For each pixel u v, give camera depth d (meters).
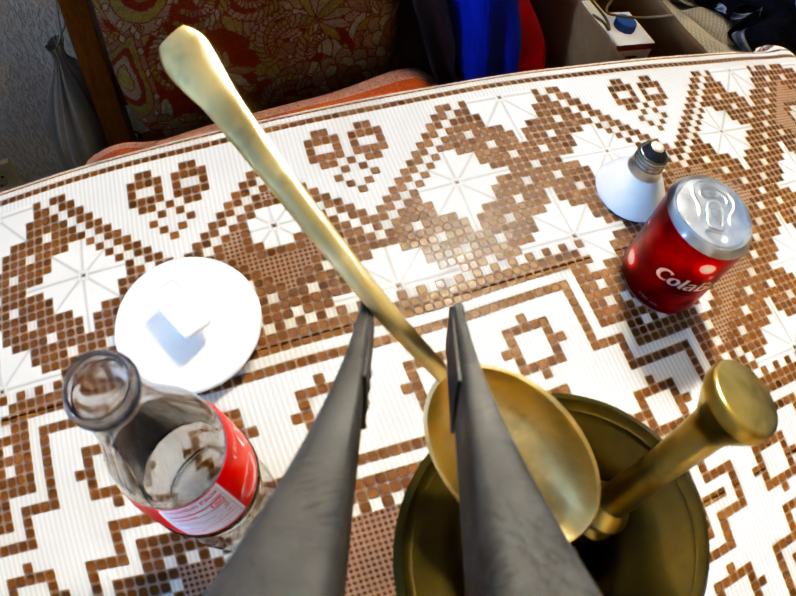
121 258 0.423
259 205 0.450
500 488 0.130
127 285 0.412
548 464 0.228
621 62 0.558
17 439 0.358
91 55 0.697
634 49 0.762
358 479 0.366
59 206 0.440
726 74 0.565
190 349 0.378
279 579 0.107
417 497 0.235
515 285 0.433
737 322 0.434
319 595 0.105
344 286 0.424
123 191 0.444
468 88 0.520
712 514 0.365
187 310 0.372
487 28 0.702
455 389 0.171
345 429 0.146
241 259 0.427
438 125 0.497
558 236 0.455
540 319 0.423
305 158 0.469
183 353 0.377
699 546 0.230
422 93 0.507
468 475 0.140
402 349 0.405
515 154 0.488
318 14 0.710
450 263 0.438
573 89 0.525
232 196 0.452
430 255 0.440
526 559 0.113
